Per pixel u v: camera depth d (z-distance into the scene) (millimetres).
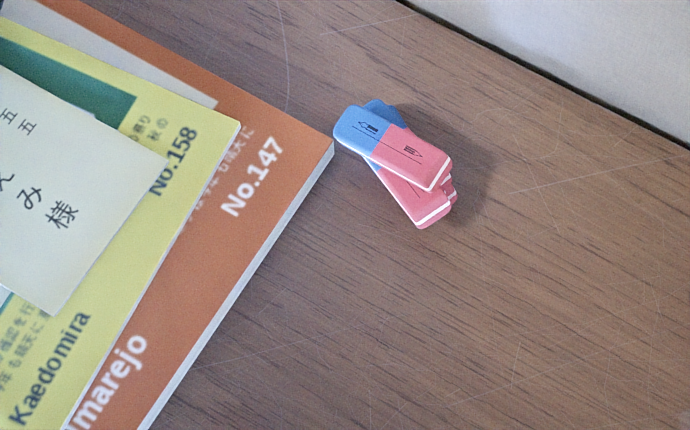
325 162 680
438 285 659
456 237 668
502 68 705
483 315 652
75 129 669
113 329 630
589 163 682
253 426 633
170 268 648
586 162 683
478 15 712
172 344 633
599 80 699
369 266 663
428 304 655
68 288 636
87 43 698
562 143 687
